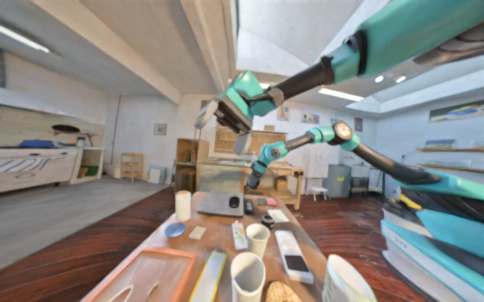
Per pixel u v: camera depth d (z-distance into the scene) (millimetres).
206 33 1022
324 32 1245
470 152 1884
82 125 2279
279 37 1620
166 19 958
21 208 1419
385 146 2606
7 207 1466
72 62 1723
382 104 2505
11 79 1874
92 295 211
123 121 2625
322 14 1135
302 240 378
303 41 1475
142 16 967
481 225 326
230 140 2608
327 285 208
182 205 437
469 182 326
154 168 2581
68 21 945
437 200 352
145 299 199
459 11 113
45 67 2007
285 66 1758
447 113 2017
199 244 334
